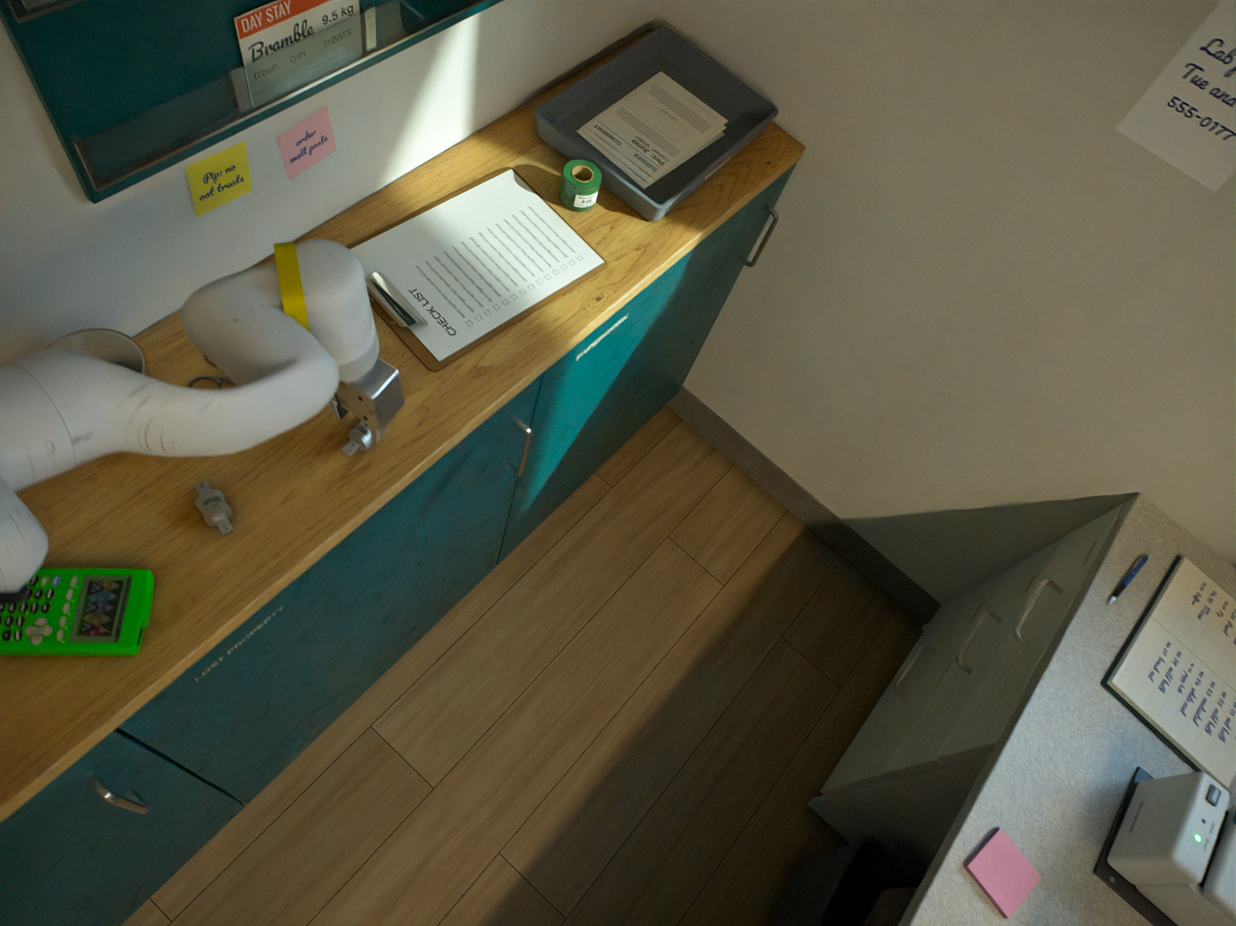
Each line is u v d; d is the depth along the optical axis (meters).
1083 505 1.575
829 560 2.148
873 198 1.452
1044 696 1.249
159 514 0.939
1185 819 1.078
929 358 1.592
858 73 1.327
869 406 1.773
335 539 0.983
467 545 1.515
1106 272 1.272
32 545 0.550
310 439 1.020
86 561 0.900
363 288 0.760
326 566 1.026
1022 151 1.240
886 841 1.705
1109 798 1.199
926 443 1.734
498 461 1.304
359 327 0.785
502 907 1.634
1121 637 1.328
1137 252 1.225
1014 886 1.101
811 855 1.810
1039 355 1.436
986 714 1.334
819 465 2.002
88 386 0.602
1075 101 1.153
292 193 1.080
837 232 1.546
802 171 1.511
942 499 1.807
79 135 0.782
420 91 1.141
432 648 1.825
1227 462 1.339
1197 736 1.260
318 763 1.674
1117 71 1.099
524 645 1.874
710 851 1.768
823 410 1.873
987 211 1.333
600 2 1.338
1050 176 1.237
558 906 1.657
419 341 1.112
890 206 1.440
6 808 0.794
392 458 1.033
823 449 1.956
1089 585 1.362
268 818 1.612
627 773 1.801
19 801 0.805
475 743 1.758
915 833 1.595
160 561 0.917
